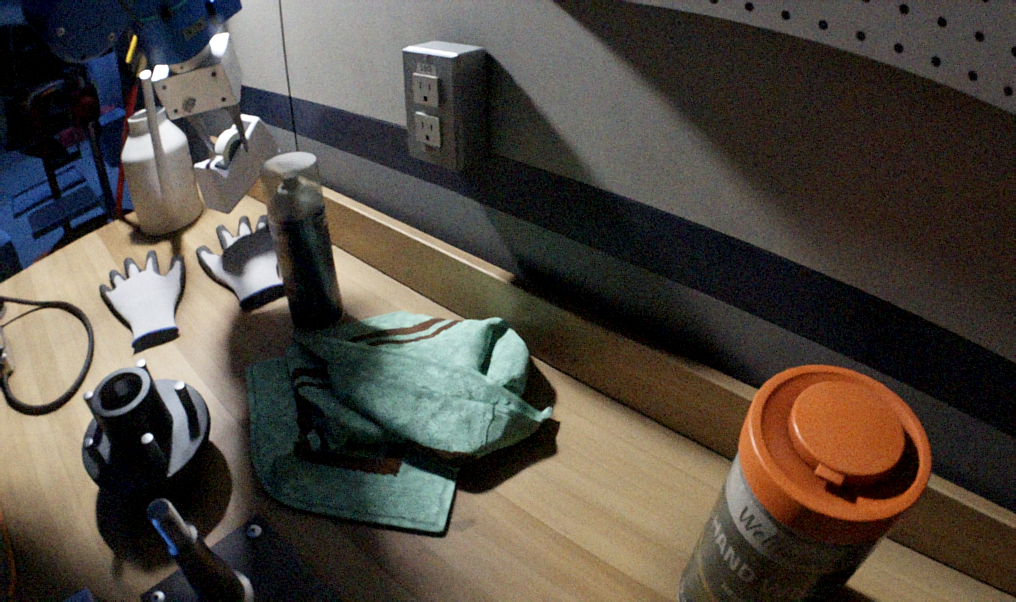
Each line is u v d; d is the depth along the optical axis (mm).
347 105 700
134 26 471
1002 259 293
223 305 702
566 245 566
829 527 239
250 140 743
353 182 767
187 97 593
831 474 249
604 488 488
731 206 431
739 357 487
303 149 822
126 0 413
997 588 339
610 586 408
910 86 296
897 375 386
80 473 458
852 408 282
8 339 622
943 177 305
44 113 2135
